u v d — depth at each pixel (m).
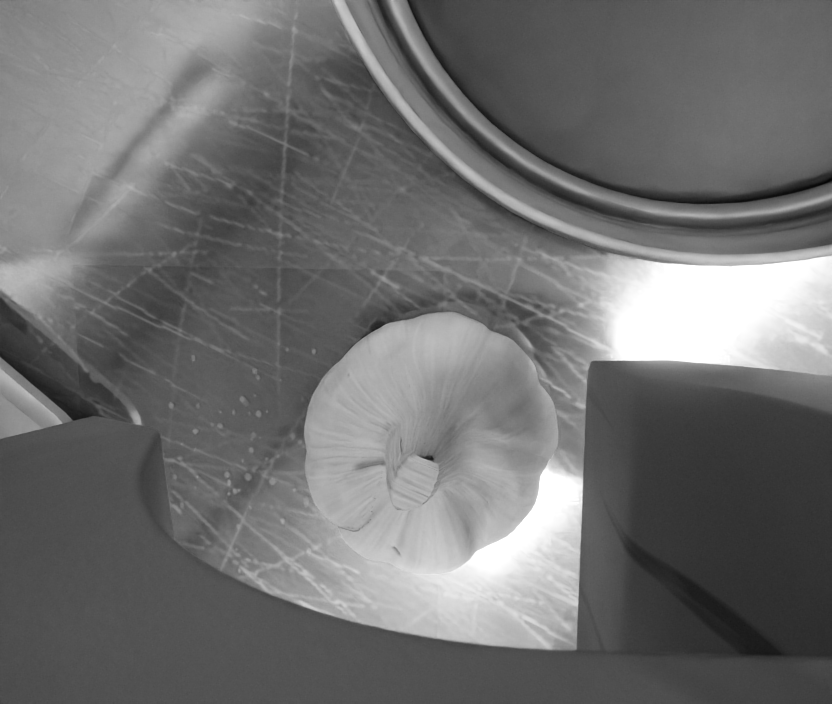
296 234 0.189
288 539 0.200
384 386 0.153
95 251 0.196
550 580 0.193
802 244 0.155
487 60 0.175
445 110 0.171
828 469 0.061
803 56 0.166
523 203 0.148
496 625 0.197
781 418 0.066
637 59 0.170
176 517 0.203
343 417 0.156
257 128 0.186
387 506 0.155
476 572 0.195
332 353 0.192
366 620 0.201
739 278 0.178
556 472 0.189
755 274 0.177
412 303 0.188
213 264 0.192
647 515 0.086
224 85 0.186
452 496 0.152
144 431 0.072
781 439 0.066
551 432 0.161
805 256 0.143
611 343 0.183
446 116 0.171
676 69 0.169
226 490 0.200
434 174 0.183
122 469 0.057
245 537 0.202
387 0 0.167
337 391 0.160
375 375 0.156
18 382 0.186
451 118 0.171
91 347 0.199
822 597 0.063
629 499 0.089
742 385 0.074
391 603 0.199
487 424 0.149
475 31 0.174
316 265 0.189
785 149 0.170
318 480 0.163
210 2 0.184
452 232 0.184
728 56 0.167
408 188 0.184
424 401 0.150
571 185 0.167
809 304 0.177
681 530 0.081
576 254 0.181
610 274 0.181
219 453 0.199
